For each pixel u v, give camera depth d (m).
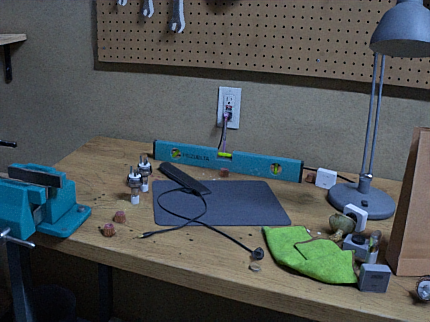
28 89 1.629
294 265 0.740
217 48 1.220
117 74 1.430
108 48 1.389
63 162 1.299
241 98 1.255
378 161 1.113
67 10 1.443
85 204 1.041
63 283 1.871
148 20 1.294
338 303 0.668
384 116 1.071
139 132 1.459
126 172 1.210
